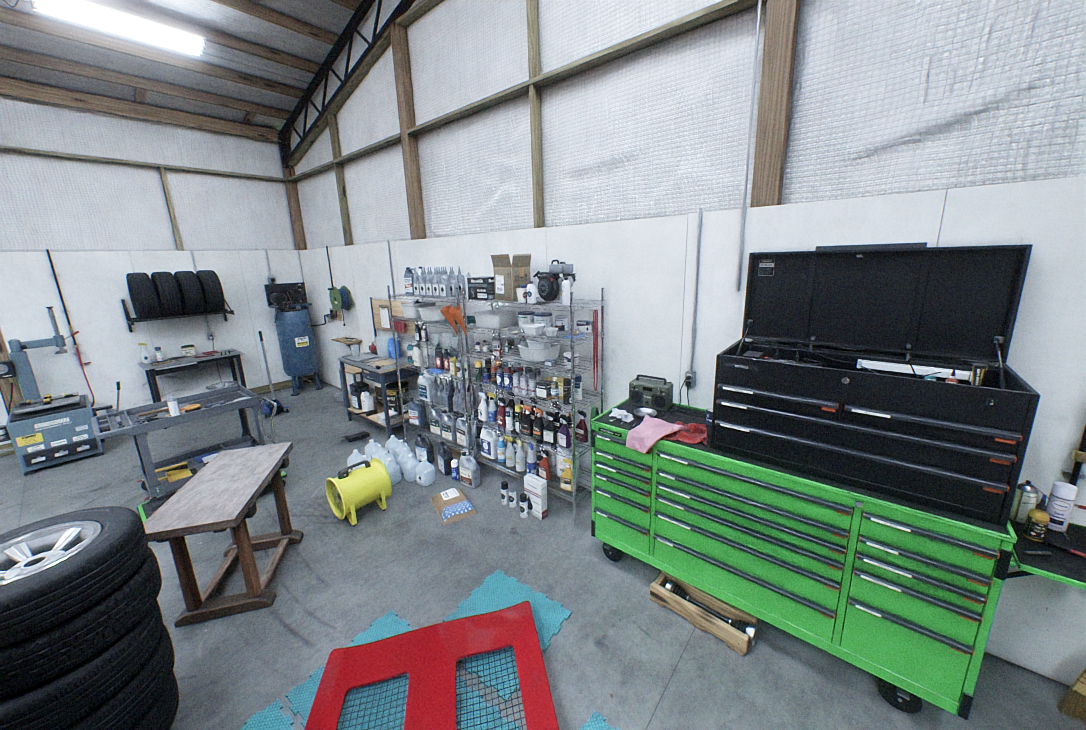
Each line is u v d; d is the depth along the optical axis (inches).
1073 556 60.36
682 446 87.38
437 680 77.83
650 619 92.67
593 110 120.27
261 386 264.03
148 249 219.16
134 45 175.16
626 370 124.54
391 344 200.89
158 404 154.41
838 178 87.05
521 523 127.63
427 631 88.56
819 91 86.38
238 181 245.85
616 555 108.85
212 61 194.23
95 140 200.00
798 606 78.20
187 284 210.86
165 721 71.97
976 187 71.29
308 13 179.61
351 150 213.07
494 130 146.43
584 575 106.05
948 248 72.22
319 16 182.42
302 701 77.24
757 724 71.47
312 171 237.91
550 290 119.31
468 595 100.89
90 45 171.25
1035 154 69.34
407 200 182.08
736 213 96.62
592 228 122.77
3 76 177.30
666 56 104.51
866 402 67.42
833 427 71.15
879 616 68.74
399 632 90.99
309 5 175.67
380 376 181.73
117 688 64.41
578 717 73.44
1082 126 65.76
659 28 100.14
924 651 66.53
